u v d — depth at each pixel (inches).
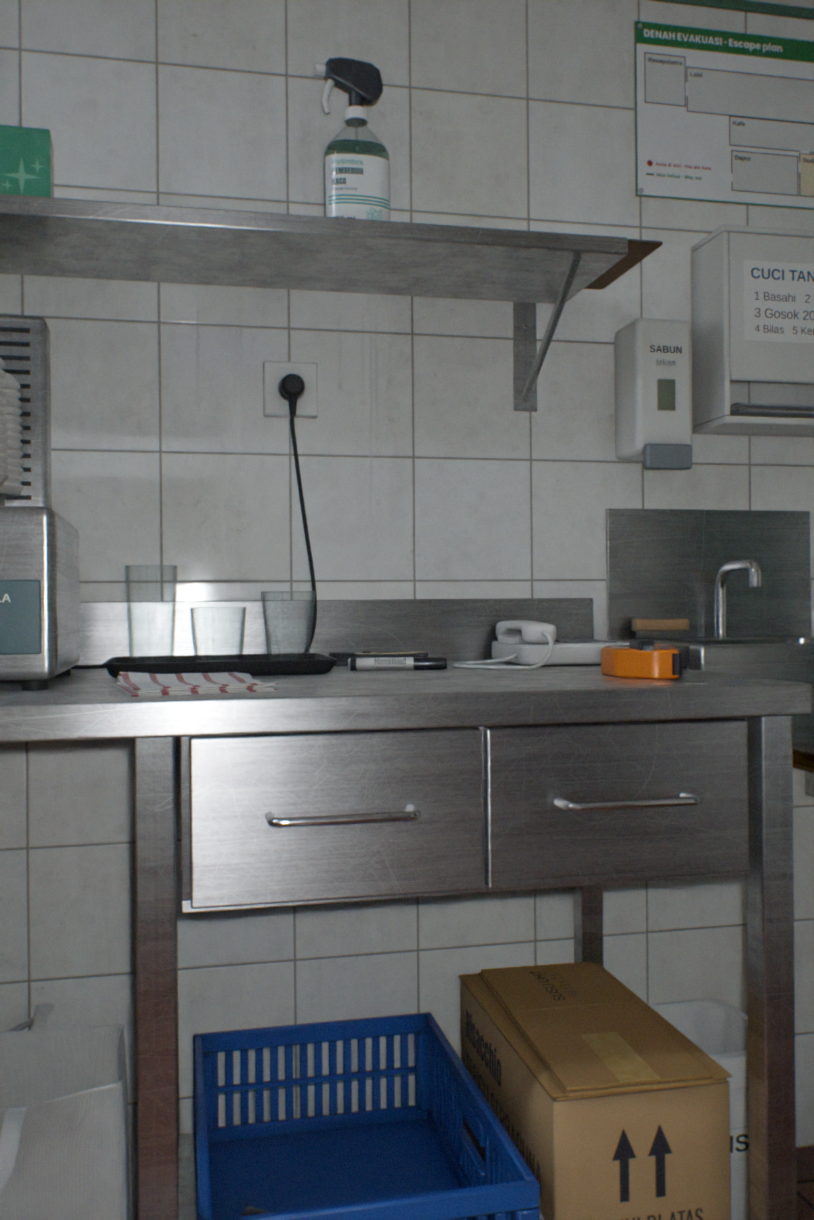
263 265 61.02
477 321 68.43
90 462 63.35
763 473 72.72
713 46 71.80
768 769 45.85
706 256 69.32
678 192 71.24
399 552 67.33
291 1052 62.03
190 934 64.55
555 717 42.93
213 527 64.88
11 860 62.38
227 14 65.09
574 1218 46.47
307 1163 58.47
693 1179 47.64
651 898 70.94
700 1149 47.73
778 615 72.42
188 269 61.62
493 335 68.66
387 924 67.13
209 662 52.83
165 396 64.28
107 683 49.22
